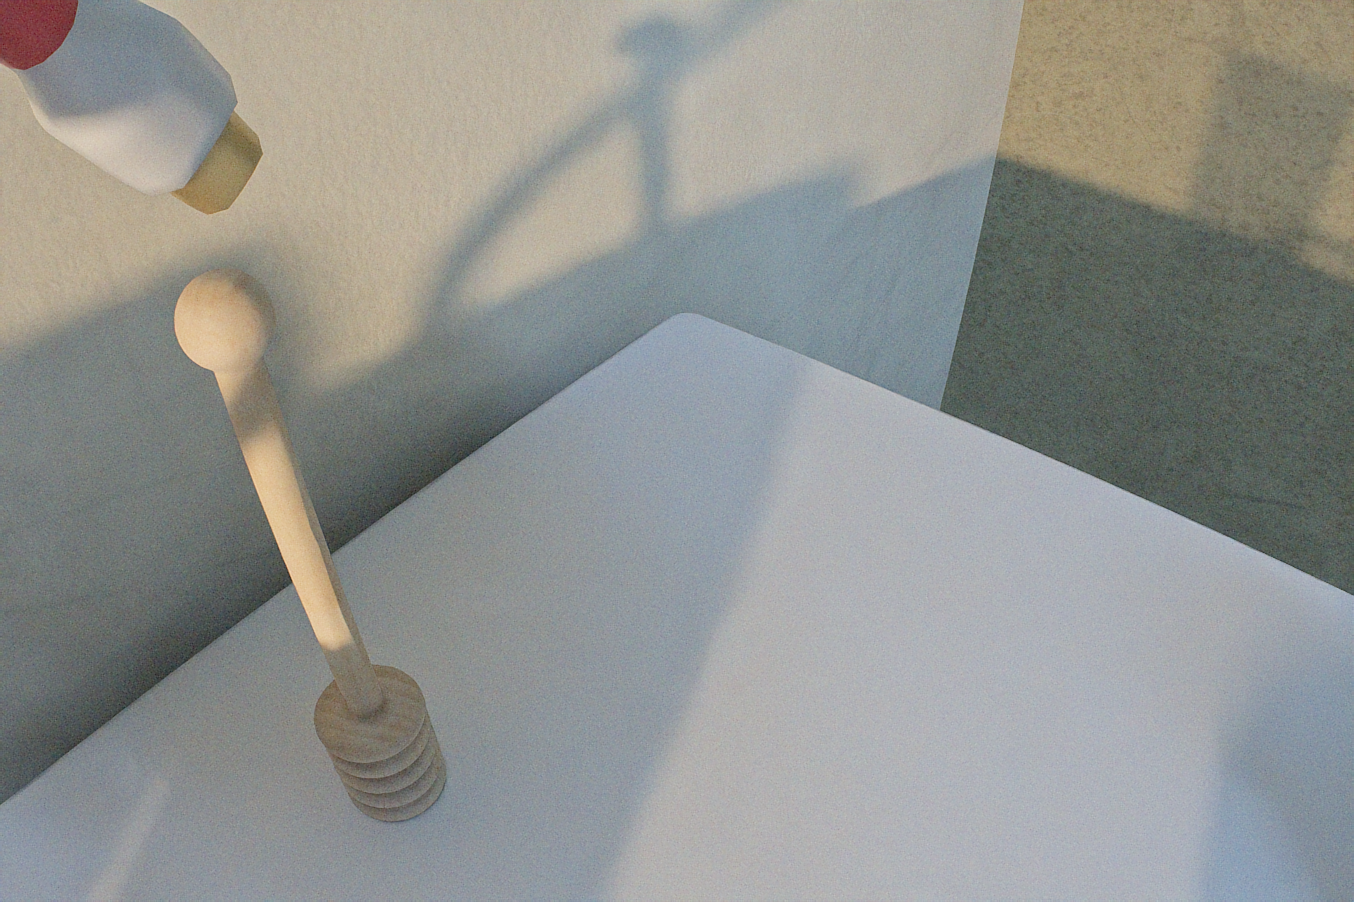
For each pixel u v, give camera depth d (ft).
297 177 0.582
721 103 0.972
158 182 0.220
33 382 0.476
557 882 0.498
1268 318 1.752
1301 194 1.570
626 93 0.833
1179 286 1.857
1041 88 1.821
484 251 0.771
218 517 0.643
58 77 0.172
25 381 0.471
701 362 0.917
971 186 1.901
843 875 0.502
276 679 0.604
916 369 2.095
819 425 0.839
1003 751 0.567
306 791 0.536
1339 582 1.923
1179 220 1.779
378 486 0.781
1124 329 2.001
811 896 0.492
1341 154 1.472
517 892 0.492
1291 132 1.520
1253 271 1.724
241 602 0.695
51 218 0.446
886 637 0.645
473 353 0.815
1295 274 1.663
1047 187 1.941
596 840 0.520
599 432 0.826
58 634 0.553
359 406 0.724
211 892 0.476
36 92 0.176
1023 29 1.770
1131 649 0.631
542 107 0.750
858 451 0.810
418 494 0.759
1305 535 1.933
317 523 0.399
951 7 1.409
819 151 1.219
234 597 0.686
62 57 0.168
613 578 0.688
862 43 1.192
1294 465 1.873
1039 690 0.605
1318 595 0.667
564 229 0.847
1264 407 1.859
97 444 0.532
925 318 1.990
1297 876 0.475
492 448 0.807
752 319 1.261
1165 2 1.546
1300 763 0.542
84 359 0.501
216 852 0.497
